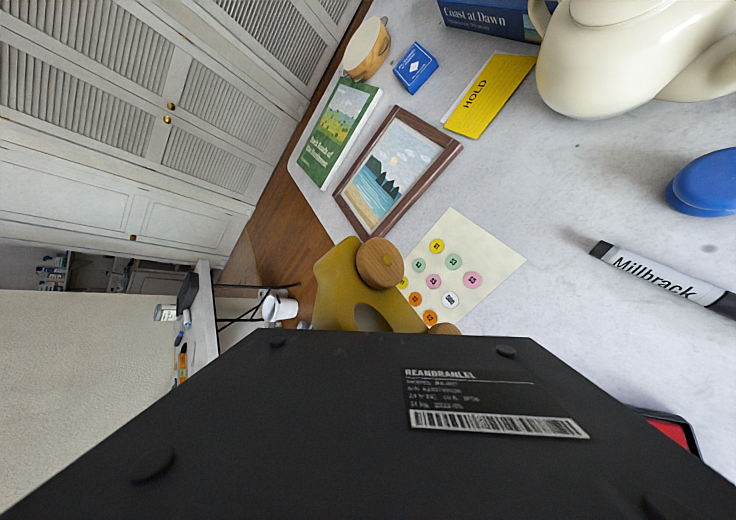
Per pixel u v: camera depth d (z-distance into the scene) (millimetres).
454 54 411
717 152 183
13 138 1623
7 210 1856
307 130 739
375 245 130
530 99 314
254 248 2676
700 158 189
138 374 1259
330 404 54
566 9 207
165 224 2507
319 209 613
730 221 193
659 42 171
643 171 232
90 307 1349
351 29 2079
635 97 205
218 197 2566
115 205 2176
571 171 270
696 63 178
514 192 307
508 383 60
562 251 263
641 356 212
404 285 393
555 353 252
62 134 1720
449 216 362
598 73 198
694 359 193
